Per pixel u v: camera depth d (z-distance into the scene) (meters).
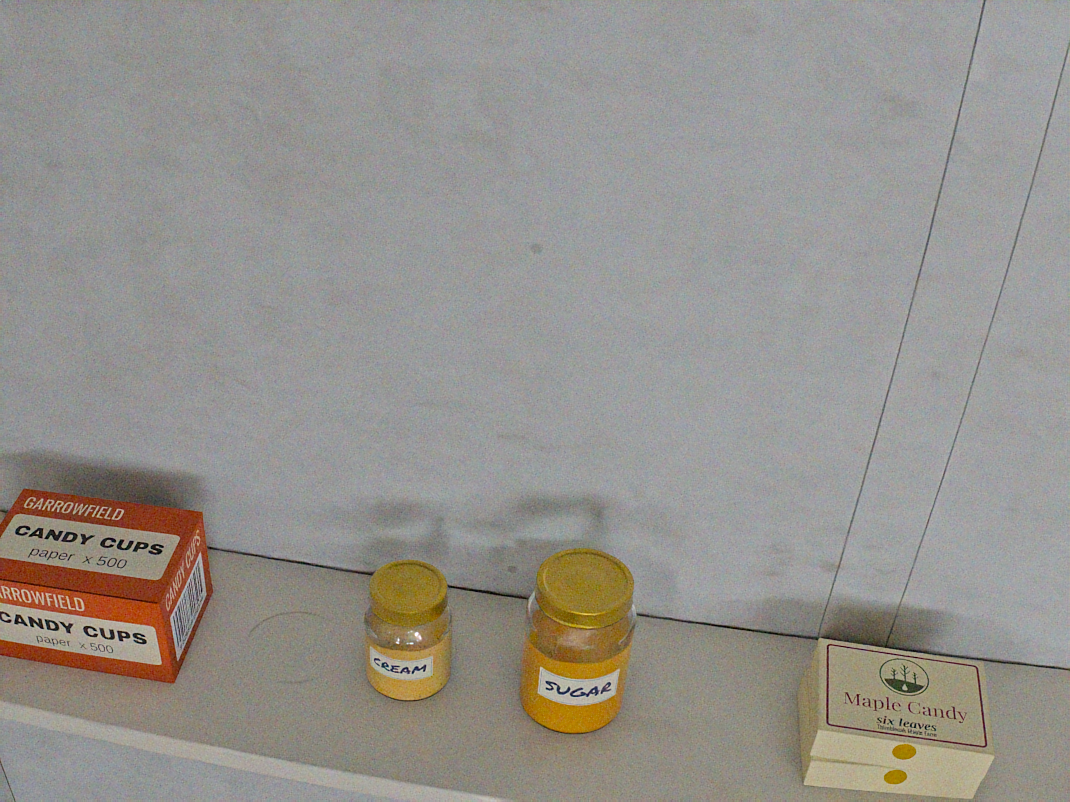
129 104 0.833
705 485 0.954
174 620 0.921
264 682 0.943
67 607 0.894
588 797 0.876
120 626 0.900
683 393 0.908
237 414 0.979
